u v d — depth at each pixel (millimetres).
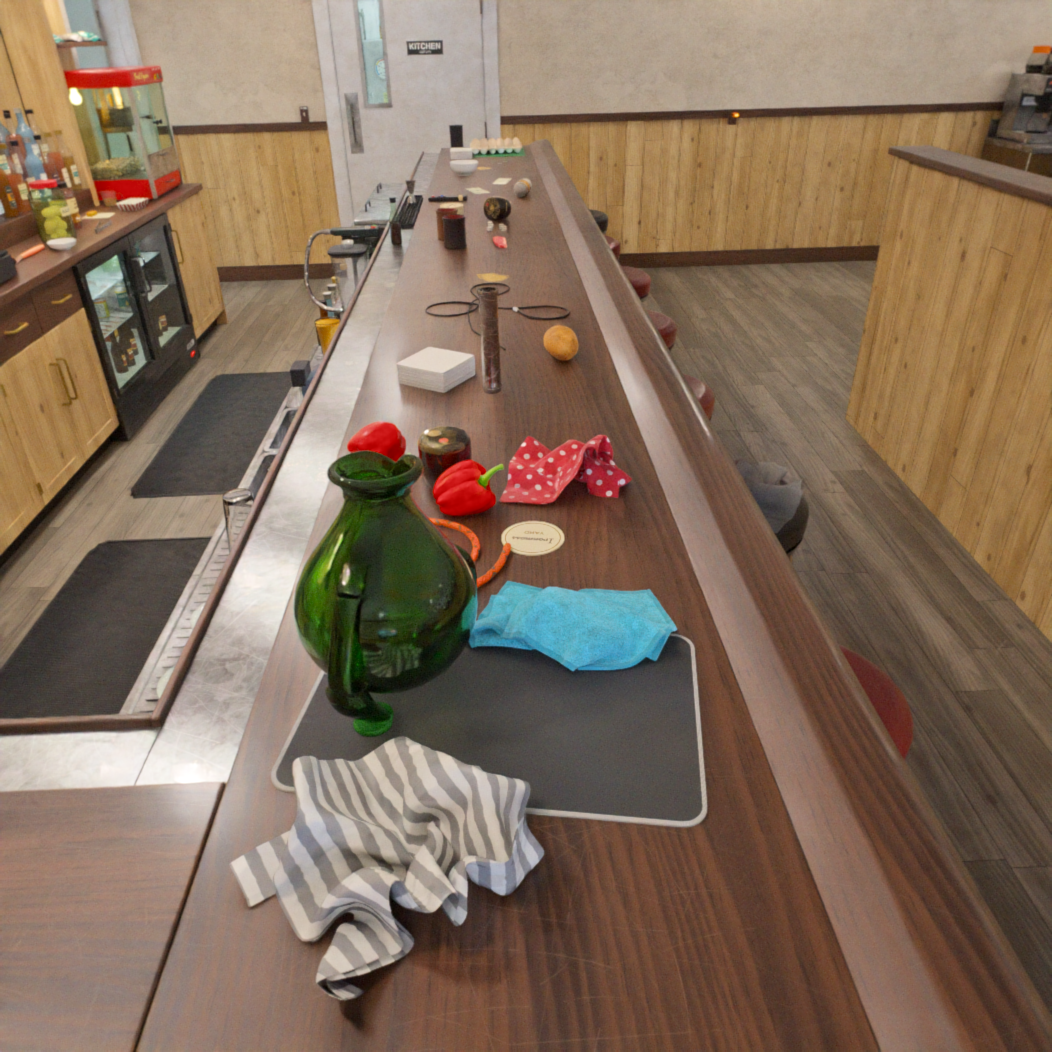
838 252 6716
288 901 716
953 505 3166
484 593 1112
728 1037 620
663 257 6682
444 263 2664
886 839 730
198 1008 648
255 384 4690
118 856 769
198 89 5942
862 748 819
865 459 3738
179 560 3145
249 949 688
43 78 4250
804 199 6503
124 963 681
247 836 785
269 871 742
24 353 3222
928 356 3306
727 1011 636
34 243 3812
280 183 6294
